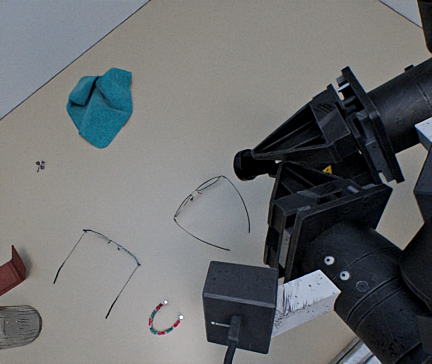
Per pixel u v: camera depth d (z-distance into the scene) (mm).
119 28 789
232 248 643
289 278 264
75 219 687
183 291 633
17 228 694
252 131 696
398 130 262
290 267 256
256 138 692
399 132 263
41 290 658
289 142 328
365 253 213
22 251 681
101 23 752
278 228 261
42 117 751
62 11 662
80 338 630
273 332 221
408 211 629
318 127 311
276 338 599
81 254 668
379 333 193
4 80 690
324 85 706
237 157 373
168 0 795
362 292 204
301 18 750
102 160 712
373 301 197
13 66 680
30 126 749
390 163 281
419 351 176
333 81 706
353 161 309
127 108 729
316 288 220
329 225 233
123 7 761
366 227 231
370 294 200
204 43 758
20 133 747
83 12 697
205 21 771
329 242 230
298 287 222
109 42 782
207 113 716
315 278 226
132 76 755
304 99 703
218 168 684
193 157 695
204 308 219
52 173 716
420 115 252
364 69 706
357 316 206
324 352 586
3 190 717
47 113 752
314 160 298
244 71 731
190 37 765
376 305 196
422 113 251
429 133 245
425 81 247
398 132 263
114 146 718
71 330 635
